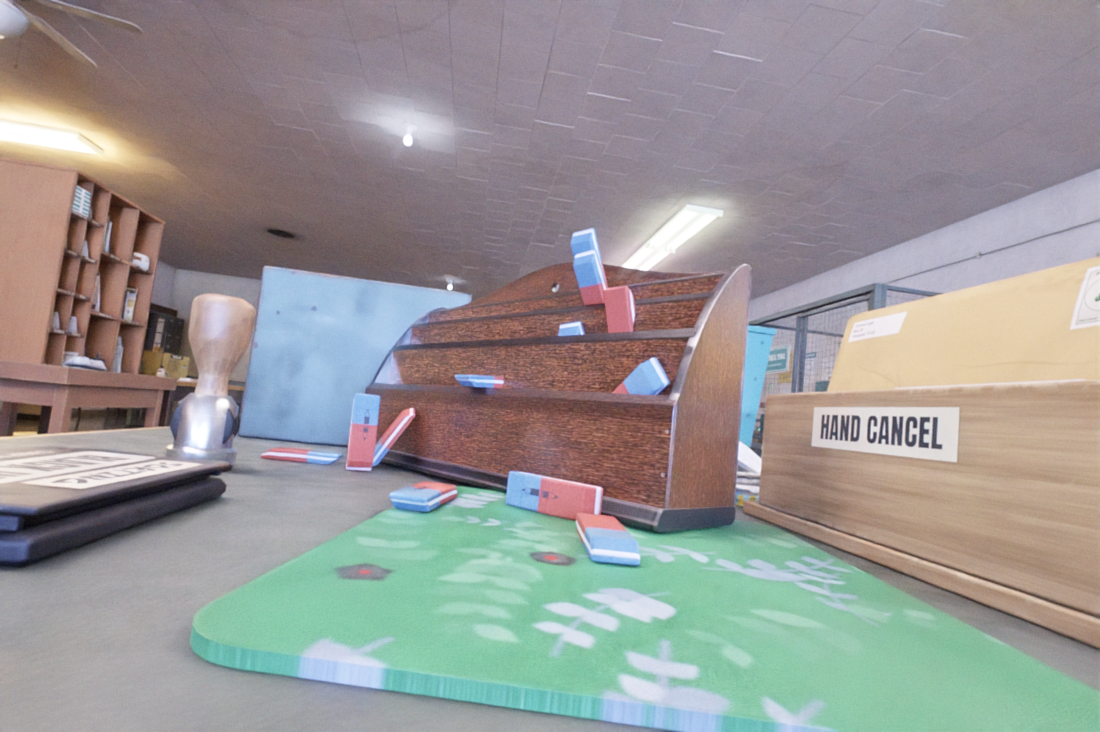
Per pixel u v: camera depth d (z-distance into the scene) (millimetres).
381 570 163
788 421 361
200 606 133
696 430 286
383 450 423
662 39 3036
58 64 3981
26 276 3104
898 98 3312
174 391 4181
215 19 3289
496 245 7163
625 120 3884
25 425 6851
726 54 3096
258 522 219
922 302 346
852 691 117
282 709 94
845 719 104
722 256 6596
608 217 5754
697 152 4216
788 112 3576
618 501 282
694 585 184
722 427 307
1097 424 184
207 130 4774
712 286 325
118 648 108
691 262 6963
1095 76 2949
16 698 89
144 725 86
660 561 212
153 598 134
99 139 5217
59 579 139
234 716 91
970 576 223
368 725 92
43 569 145
